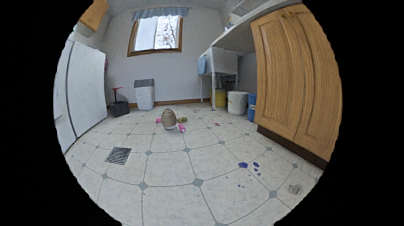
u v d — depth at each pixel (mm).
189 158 409
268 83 422
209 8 1422
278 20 203
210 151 462
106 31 835
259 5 523
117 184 146
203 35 1556
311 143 124
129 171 251
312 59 114
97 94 625
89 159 154
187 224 69
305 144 161
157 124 809
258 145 447
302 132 197
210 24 1535
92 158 180
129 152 376
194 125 808
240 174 276
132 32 1120
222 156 413
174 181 262
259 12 275
